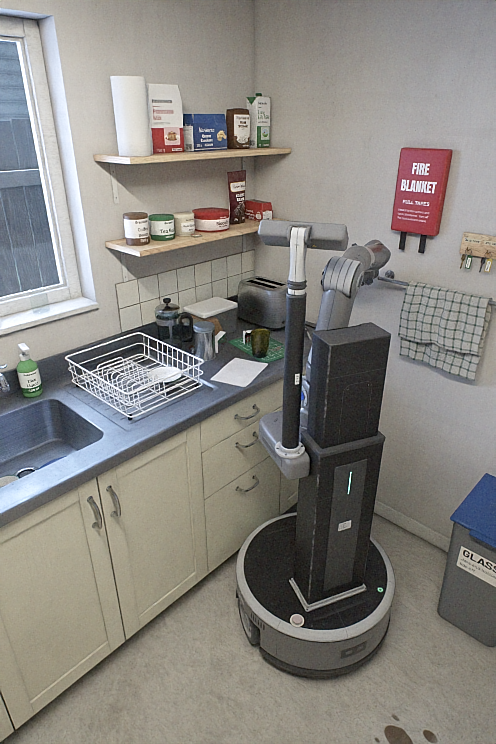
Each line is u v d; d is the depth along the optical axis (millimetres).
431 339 1901
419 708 1671
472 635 1894
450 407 2029
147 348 2111
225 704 1682
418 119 1740
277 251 2381
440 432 2100
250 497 2090
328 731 1608
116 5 1629
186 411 1657
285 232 1225
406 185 1806
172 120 1769
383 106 1808
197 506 1838
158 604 1850
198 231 2028
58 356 1854
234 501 2010
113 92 1575
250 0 2005
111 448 1470
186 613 1991
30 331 1760
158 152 1774
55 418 1763
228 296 2437
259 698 1699
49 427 1770
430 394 2072
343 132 1948
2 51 6109
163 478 1664
